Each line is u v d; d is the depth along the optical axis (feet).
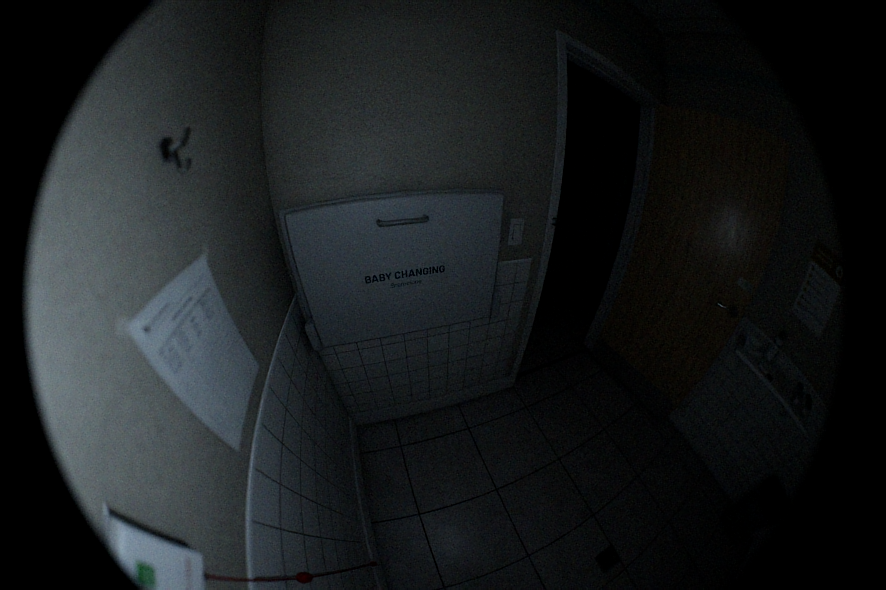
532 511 2.780
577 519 2.456
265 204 1.835
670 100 2.158
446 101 1.963
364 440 4.077
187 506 0.336
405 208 2.177
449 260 2.625
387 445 4.021
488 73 1.844
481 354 4.244
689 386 2.950
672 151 2.439
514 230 3.036
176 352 0.625
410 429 4.348
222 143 0.965
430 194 2.186
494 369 4.649
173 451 0.421
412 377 4.028
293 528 0.973
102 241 0.223
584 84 5.756
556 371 5.495
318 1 0.872
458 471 3.581
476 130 2.222
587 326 6.961
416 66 1.661
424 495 3.191
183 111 0.490
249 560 0.430
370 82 1.654
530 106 2.161
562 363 5.707
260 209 1.726
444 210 2.300
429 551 2.320
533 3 1.236
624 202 9.560
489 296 3.079
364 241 2.229
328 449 2.413
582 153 7.521
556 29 1.482
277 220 2.116
